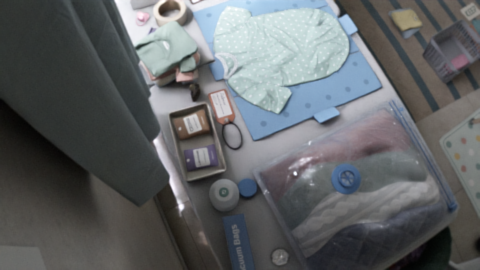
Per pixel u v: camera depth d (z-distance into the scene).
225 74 1.041
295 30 1.099
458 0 2.168
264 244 0.882
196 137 0.977
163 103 1.016
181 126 0.958
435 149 1.764
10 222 0.334
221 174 0.946
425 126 1.812
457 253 1.559
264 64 1.051
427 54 1.908
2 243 0.298
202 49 1.081
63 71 0.291
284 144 0.977
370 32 2.016
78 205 0.592
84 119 0.367
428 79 1.914
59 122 0.340
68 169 0.619
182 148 0.966
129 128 0.458
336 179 0.783
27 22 0.222
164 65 0.964
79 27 0.272
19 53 0.239
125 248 0.770
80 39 0.280
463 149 1.763
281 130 0.991
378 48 1.976
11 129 0.429
